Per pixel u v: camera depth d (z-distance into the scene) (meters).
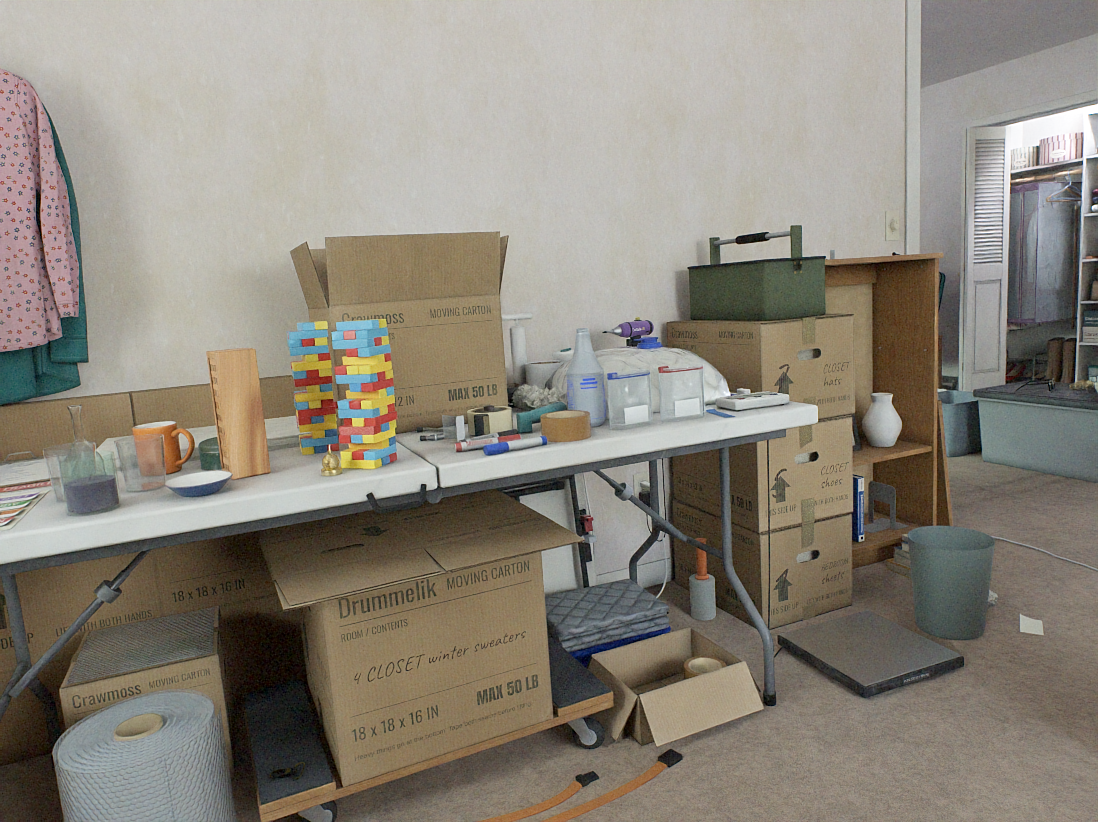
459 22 2.179
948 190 6.005
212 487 1.282
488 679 1.584
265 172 2.013
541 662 1.634
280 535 1.737
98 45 1.831
